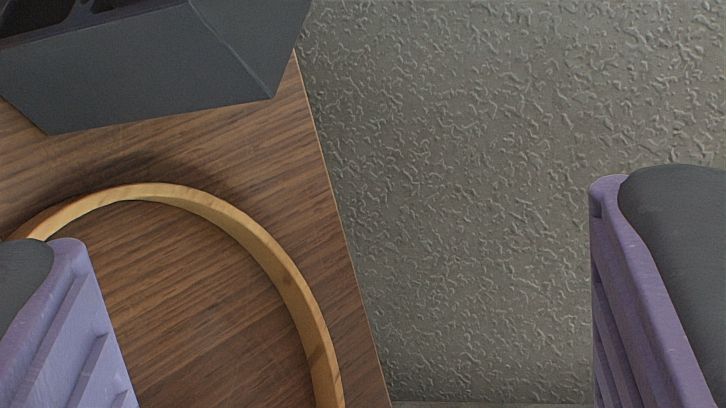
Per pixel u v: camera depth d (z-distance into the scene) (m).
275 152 0.397
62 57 0.271
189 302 0.362
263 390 0.394
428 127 0.692
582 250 0.678
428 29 0.660
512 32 0.634
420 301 0.760
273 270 0.391
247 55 0.258
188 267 0.361
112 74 0.273
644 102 0.614
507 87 0.652
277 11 0.266
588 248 0.676
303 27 0.704
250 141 0.385
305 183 0.411
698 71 0.590
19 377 0.070
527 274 0.707
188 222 0.361
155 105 0.282
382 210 0.741
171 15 0.245
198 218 0.364
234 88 0.267
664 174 0.077
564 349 0.719
